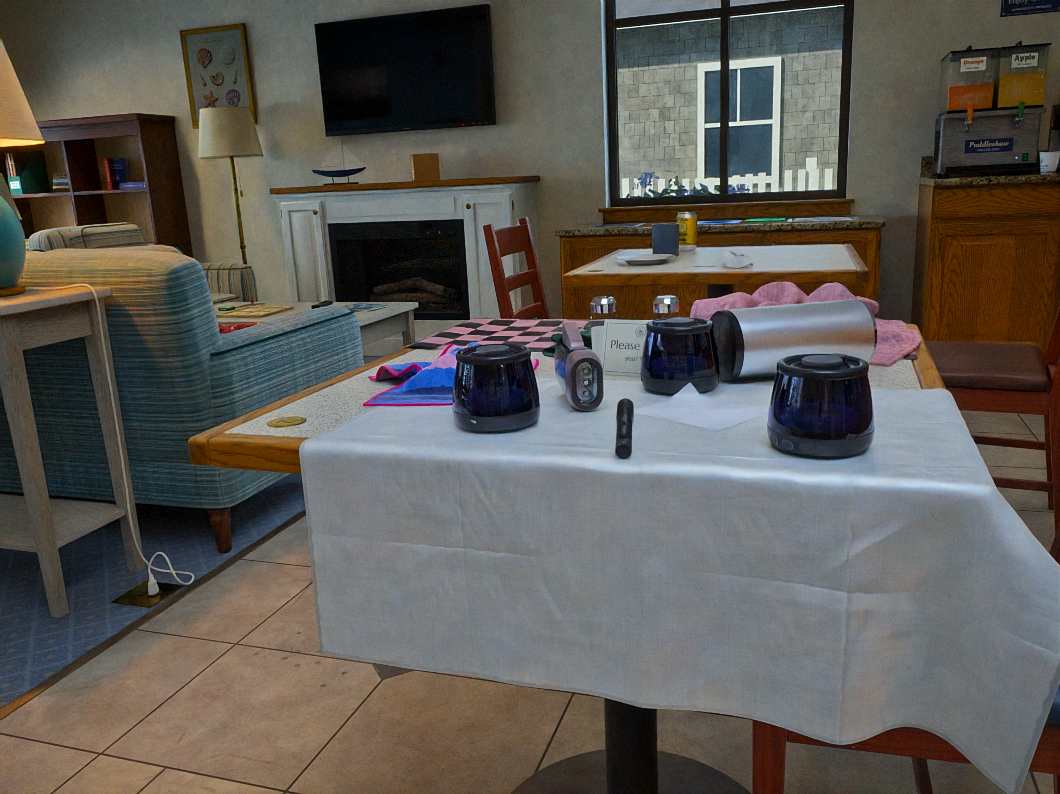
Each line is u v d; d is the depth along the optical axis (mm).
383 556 852
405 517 832
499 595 818
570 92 4868
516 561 803
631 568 764
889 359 1091
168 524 2711
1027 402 2129
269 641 1975
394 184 4907
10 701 1787
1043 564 643
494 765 1519
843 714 720
